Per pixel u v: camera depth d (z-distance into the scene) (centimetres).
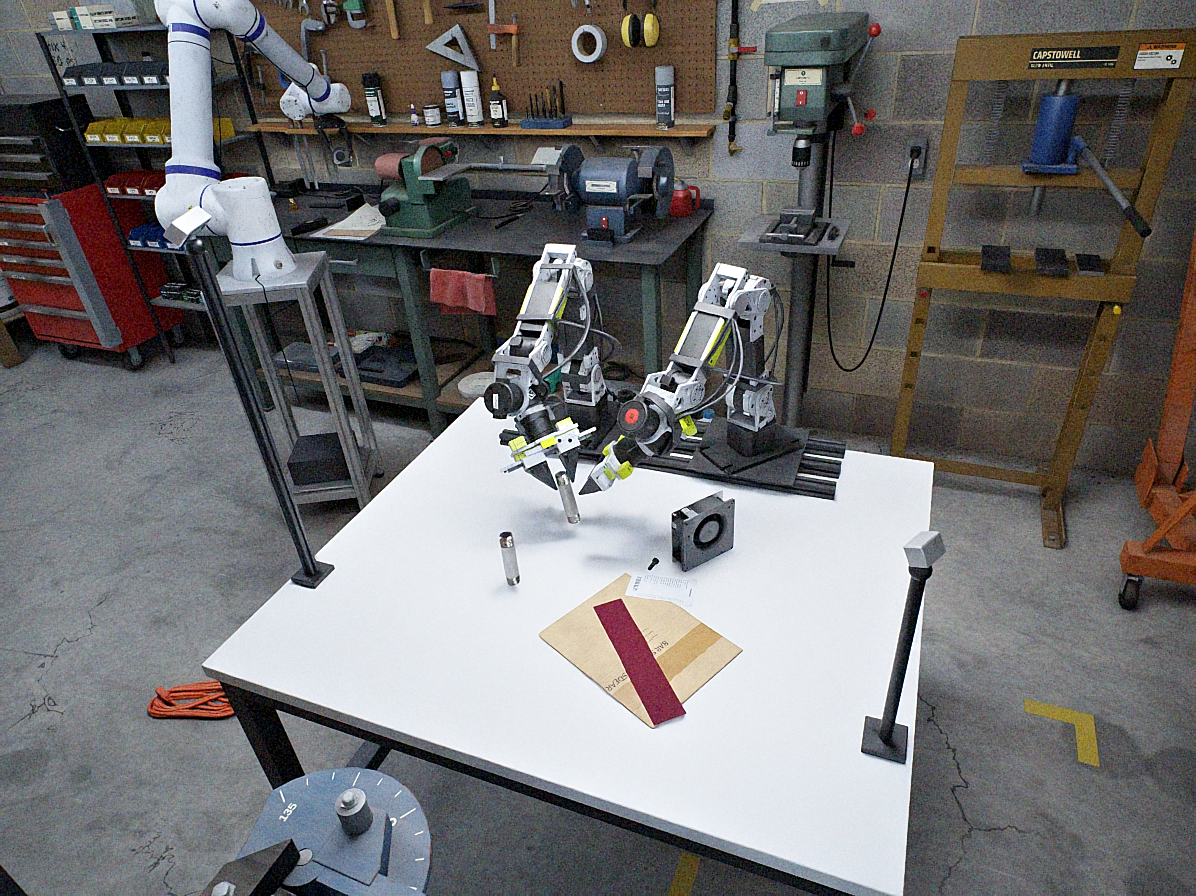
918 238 268.7
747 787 107.2
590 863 175.7
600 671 125.3
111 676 233.9
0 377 426.0
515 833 183.0
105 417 377.2
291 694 126.7
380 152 336.9
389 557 154.6
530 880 173.4
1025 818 177.5
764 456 167.3
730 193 286.2
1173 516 214.5
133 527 298.1
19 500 319.8
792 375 285.4
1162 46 191.6
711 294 145.2
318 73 279.1
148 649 242.4
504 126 298.4
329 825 91.4
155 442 352.9
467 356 356.7
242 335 350.0
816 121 237.2
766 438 167.0
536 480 173.8
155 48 355.3
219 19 234.9
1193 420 264.6
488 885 173.1
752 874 171.1
